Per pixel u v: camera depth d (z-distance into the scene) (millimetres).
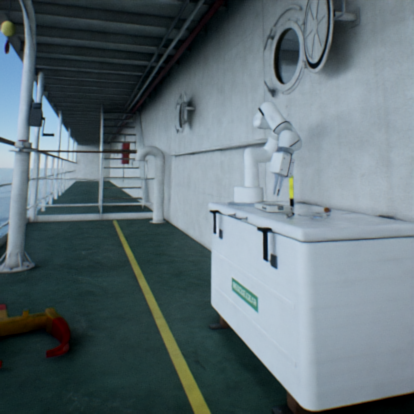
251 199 1984
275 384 1439
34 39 3294
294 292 1260
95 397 1353
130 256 3495
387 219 1472
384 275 1295
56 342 1776
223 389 1405
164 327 1945
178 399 1343
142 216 6115
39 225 5329
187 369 1541
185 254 3593
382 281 1290
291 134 1773
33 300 2333
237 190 2031
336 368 1200
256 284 1541
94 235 4570
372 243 1299
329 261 1245
